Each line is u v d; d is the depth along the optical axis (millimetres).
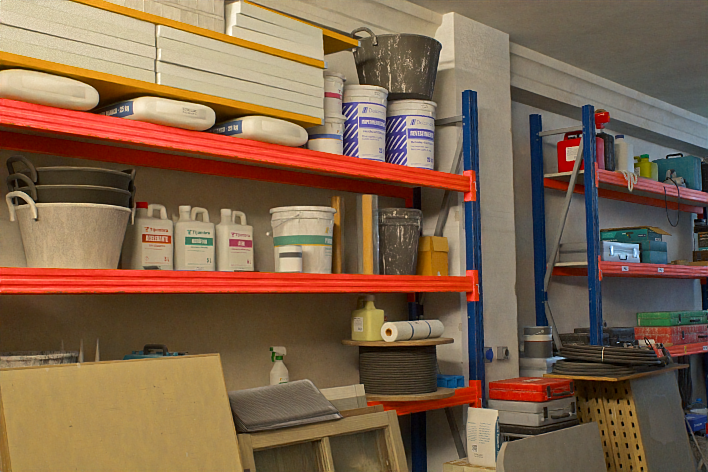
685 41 5634
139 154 3631
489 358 4910
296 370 4405
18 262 3351
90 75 2988
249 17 3545
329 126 3975
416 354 4149
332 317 4624
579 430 4649
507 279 5231
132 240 3487
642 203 7334
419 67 4393
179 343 3884
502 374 5124
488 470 4152
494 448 4186
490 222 5133
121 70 3087
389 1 4679
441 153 4994
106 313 3621
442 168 4984
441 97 5013
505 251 5234
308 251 3885
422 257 4693
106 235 3093
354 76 4881
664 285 7852
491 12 5006
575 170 5887
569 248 6052
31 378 2644
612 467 5108
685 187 7104
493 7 4921
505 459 4090
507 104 5358
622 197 7017
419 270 4703
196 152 3381
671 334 6659
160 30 3220
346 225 4752
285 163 3705
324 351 4563
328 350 4585
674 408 5422
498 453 4159
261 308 4257
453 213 4919
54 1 2912
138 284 3125
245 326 4174
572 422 4806
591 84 6451
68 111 2963
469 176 4734
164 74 3217
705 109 7687
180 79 3270
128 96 3266
